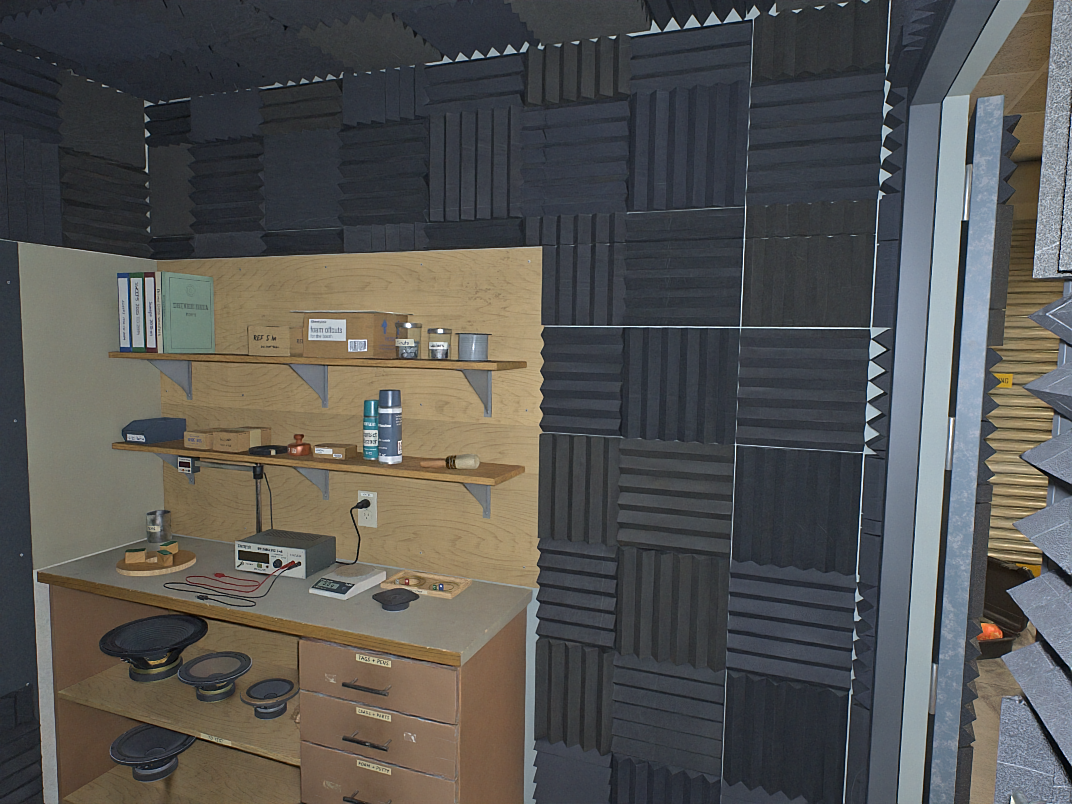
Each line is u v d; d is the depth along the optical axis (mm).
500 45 1916
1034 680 468
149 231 2435
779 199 1698
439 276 2062
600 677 1953
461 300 2042
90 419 2250
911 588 1544
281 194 2211
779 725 1790
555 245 1931
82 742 2250
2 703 2019
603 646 1942
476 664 1721
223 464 2339
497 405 2026
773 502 1767
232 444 2161
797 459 1740
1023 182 4286
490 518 2061
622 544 1913
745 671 1809
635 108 1791
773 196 1694
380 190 2104
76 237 2157
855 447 1672
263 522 2370
